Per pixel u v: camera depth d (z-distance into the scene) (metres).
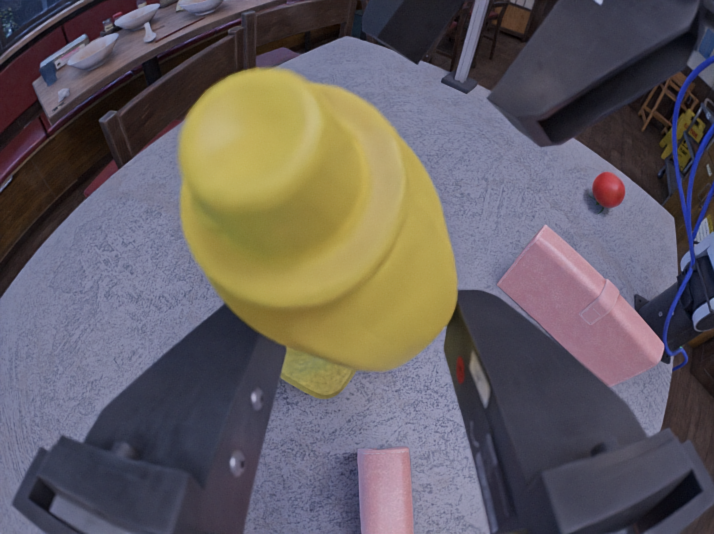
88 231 0.376
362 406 0.304
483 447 0.070
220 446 0.057
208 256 0.053
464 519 0.249
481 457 0.071
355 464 0.275
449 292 0.085
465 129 0.533
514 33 2.789
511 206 0.450
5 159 0.906
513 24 2.703
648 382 0.323
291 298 0.053
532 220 0.440
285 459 0.272
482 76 2.169
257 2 1.009
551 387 0.067
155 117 0.542
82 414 0.258
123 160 0.513
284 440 0.281
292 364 0.312
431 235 0.076
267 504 0.248
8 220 0.996
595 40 0.054
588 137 1.947
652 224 0.479
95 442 0.051
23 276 0.327
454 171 0.474
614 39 0.051
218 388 0.070
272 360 0.101
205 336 0.088
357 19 2.112
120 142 0.482
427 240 0.075
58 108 0.629
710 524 0.573
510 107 0.073
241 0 1.038
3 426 0.214
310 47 2.071
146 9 0.941
